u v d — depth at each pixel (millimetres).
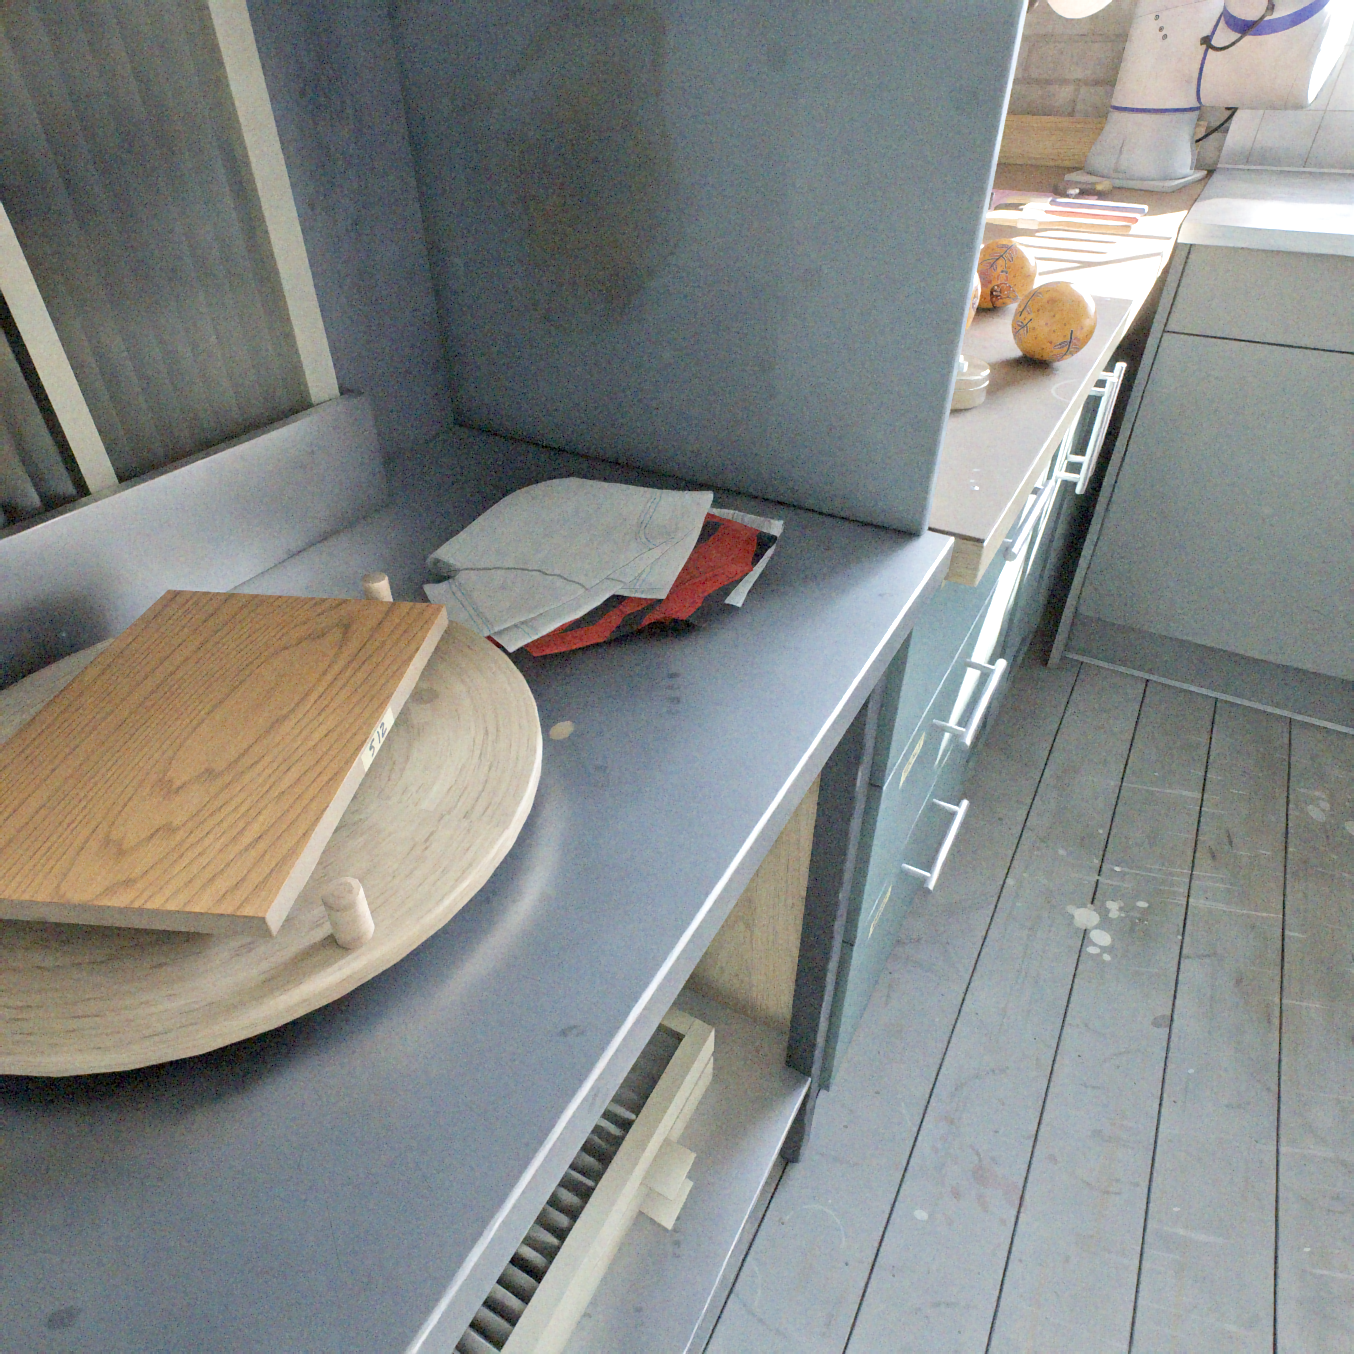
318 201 628
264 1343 258
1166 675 1969
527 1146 300
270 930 314
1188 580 1779
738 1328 1024
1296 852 1589
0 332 452
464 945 364
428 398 771
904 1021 1325
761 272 597
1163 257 1356
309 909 344
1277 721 1875
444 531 648
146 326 512
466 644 485
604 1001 343
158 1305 266
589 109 599
